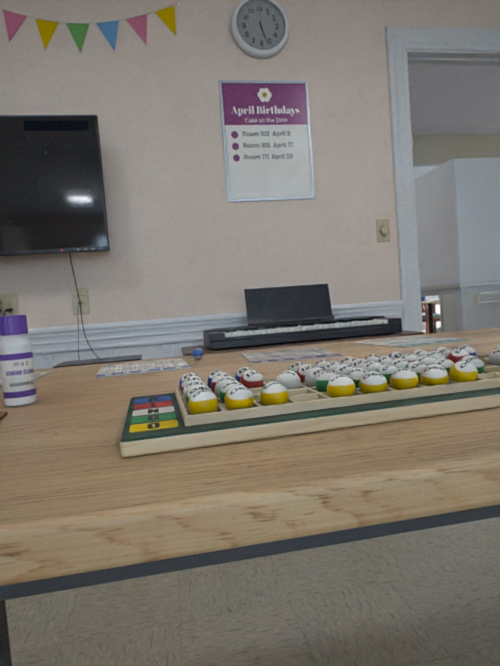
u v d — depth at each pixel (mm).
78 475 279
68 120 1943
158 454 309
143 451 308
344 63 2309
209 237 2228
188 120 2189
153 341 2188
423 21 2372
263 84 2240
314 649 1141
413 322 2410
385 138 2361
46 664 1159
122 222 2156
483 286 2938
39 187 1934
